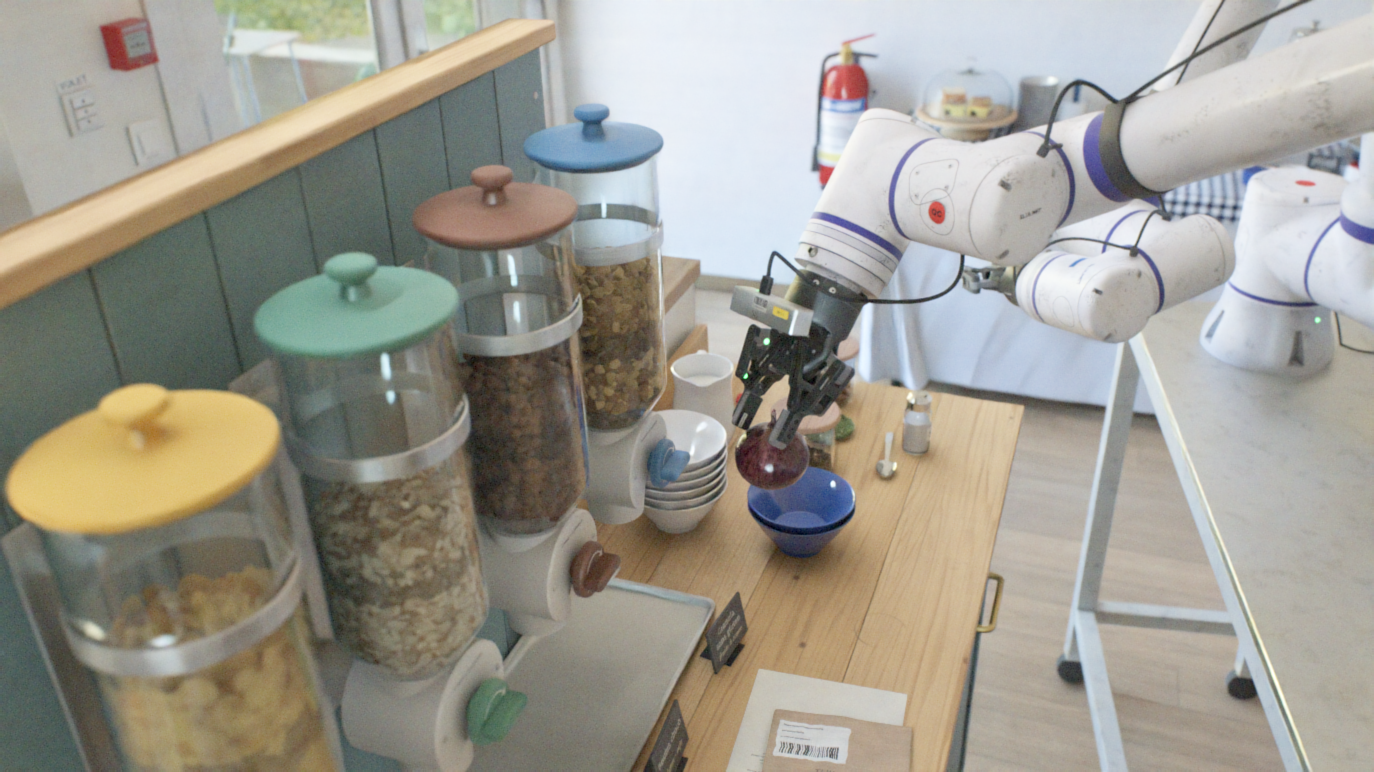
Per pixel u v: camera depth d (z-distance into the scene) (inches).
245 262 32.58
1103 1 137.59
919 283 135.75
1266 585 54.98
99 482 23.12
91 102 89.81
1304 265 68.45
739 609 53.36
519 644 53.04
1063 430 136.14
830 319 44.50
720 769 47.04
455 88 41.56
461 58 41.28
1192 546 116.17
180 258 30.24
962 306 135.58
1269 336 72.64
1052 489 125.46
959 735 77.70
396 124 38.46
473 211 36.17
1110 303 56.59
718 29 155.03
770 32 152.83
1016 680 100.06
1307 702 48.31
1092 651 91.14
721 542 60.46
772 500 60.47
